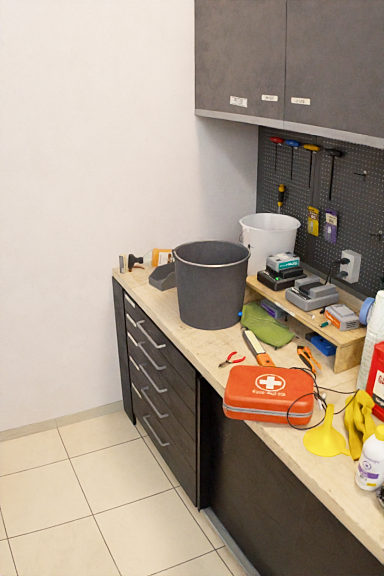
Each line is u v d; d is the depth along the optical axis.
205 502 1.927
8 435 2.460
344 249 2.075
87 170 2.160
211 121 2.346
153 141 2.251
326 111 1.484
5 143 1.948
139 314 2.111
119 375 2.653
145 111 2.178
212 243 1.959
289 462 1.213
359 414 1.283
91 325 2.461
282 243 2.123
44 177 2.082
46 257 2.222
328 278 2.216
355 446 1.207
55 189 2.125
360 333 1.557
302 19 1.472
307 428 1.299
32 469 2.281
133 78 2.093
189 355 1.694
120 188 2.265
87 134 2.098
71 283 2.328
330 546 1.130
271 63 1.678
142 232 2.402
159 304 2.028
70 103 2.011
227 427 1.641
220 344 1.731
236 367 1.454
